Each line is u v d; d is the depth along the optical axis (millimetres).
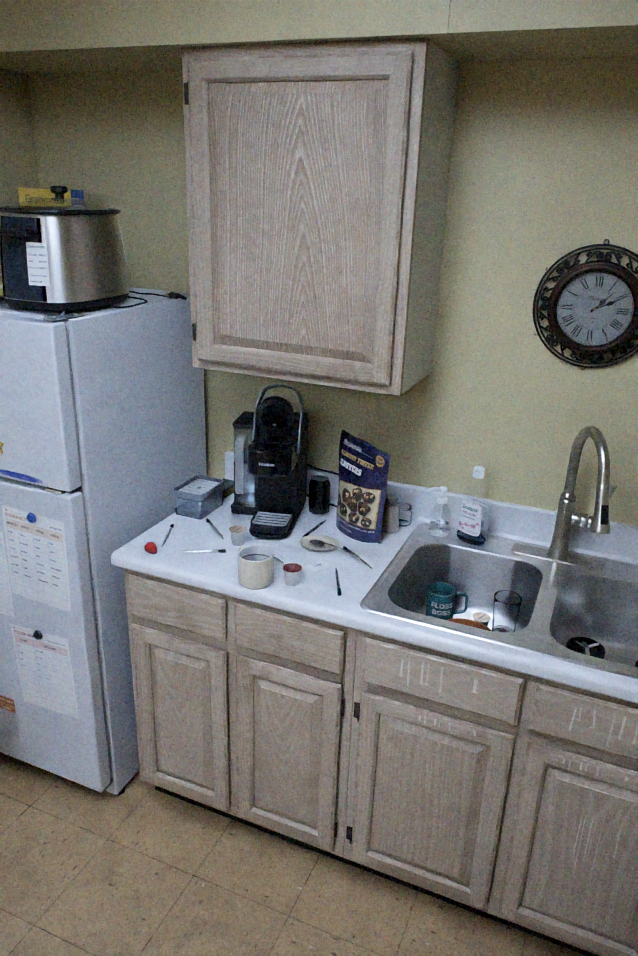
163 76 2118
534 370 1985
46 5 1827
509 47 1615
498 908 1854
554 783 1661
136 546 2010
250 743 2003
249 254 1847
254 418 2080
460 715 1721
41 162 2379
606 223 1798
